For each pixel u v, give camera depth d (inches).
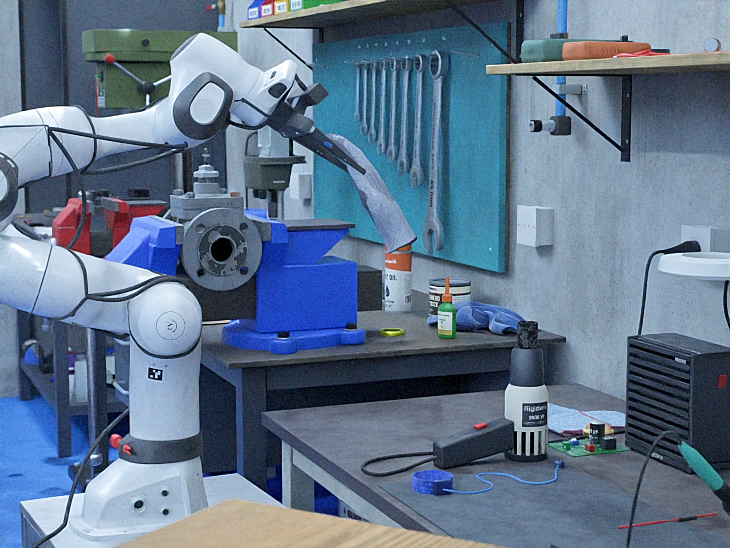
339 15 141.93
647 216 101.36
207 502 84.96
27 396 240.67
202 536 44.61
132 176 201.36
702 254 81.94
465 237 126.98
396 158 139.72
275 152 149.55
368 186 91.84
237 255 104.85
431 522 74.16
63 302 79.68
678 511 76.26
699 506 77.20
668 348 86.08
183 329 78.68
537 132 108.37
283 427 96.27
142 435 82.31
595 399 105.07
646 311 102.11
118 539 80.52
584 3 108.20
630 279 103.94
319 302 109.74
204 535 44.71
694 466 59.74
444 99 129.78
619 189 104.76
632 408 89.85
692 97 95.38
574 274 111.74
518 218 116.62
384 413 100.48
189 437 82.89
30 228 211.67
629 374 89.33
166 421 81.92
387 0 121.68
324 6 136.82
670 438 85.27
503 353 112.60
